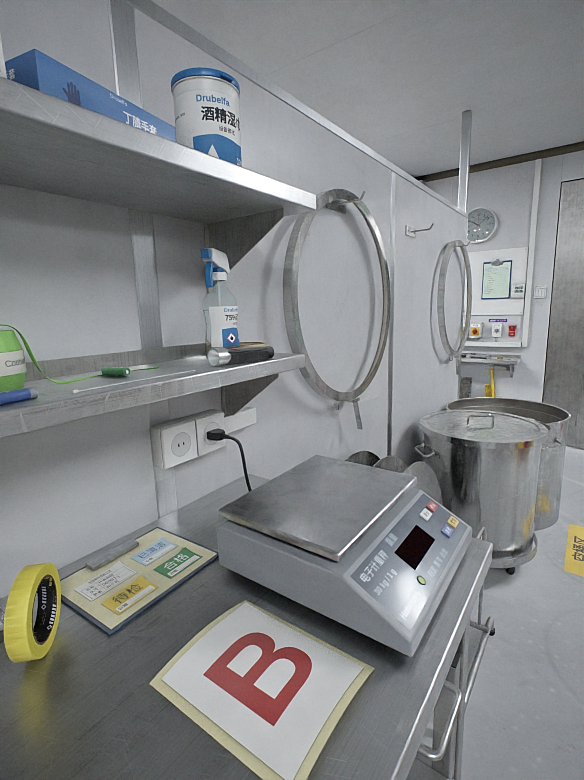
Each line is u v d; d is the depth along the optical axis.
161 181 0.601
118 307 0.755
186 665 0.493
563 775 1.075
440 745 0.514
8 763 0.400
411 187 1.842
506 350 3.642
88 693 0.471
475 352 3.797
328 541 0.565
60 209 0.660
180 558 0.716
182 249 0.859
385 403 1.813
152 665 0.506
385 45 1.866
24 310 0.630
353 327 1.507
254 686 0.460
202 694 0.458
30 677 0.494
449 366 2.604
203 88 0.660
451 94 2.320
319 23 1.708
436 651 0.515
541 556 1.999
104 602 0.612
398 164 3.449
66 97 0.475
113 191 0.643
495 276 3.577
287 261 1.085
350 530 0.591
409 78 2.143
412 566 0.593
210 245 0.910
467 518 1.765
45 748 0.413
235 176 0.624
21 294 0.625
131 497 0.811
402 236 1.807
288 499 0.692
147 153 0.502
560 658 1.426
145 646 0.535
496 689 1.319
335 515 0.635
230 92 0.683
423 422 1.955
